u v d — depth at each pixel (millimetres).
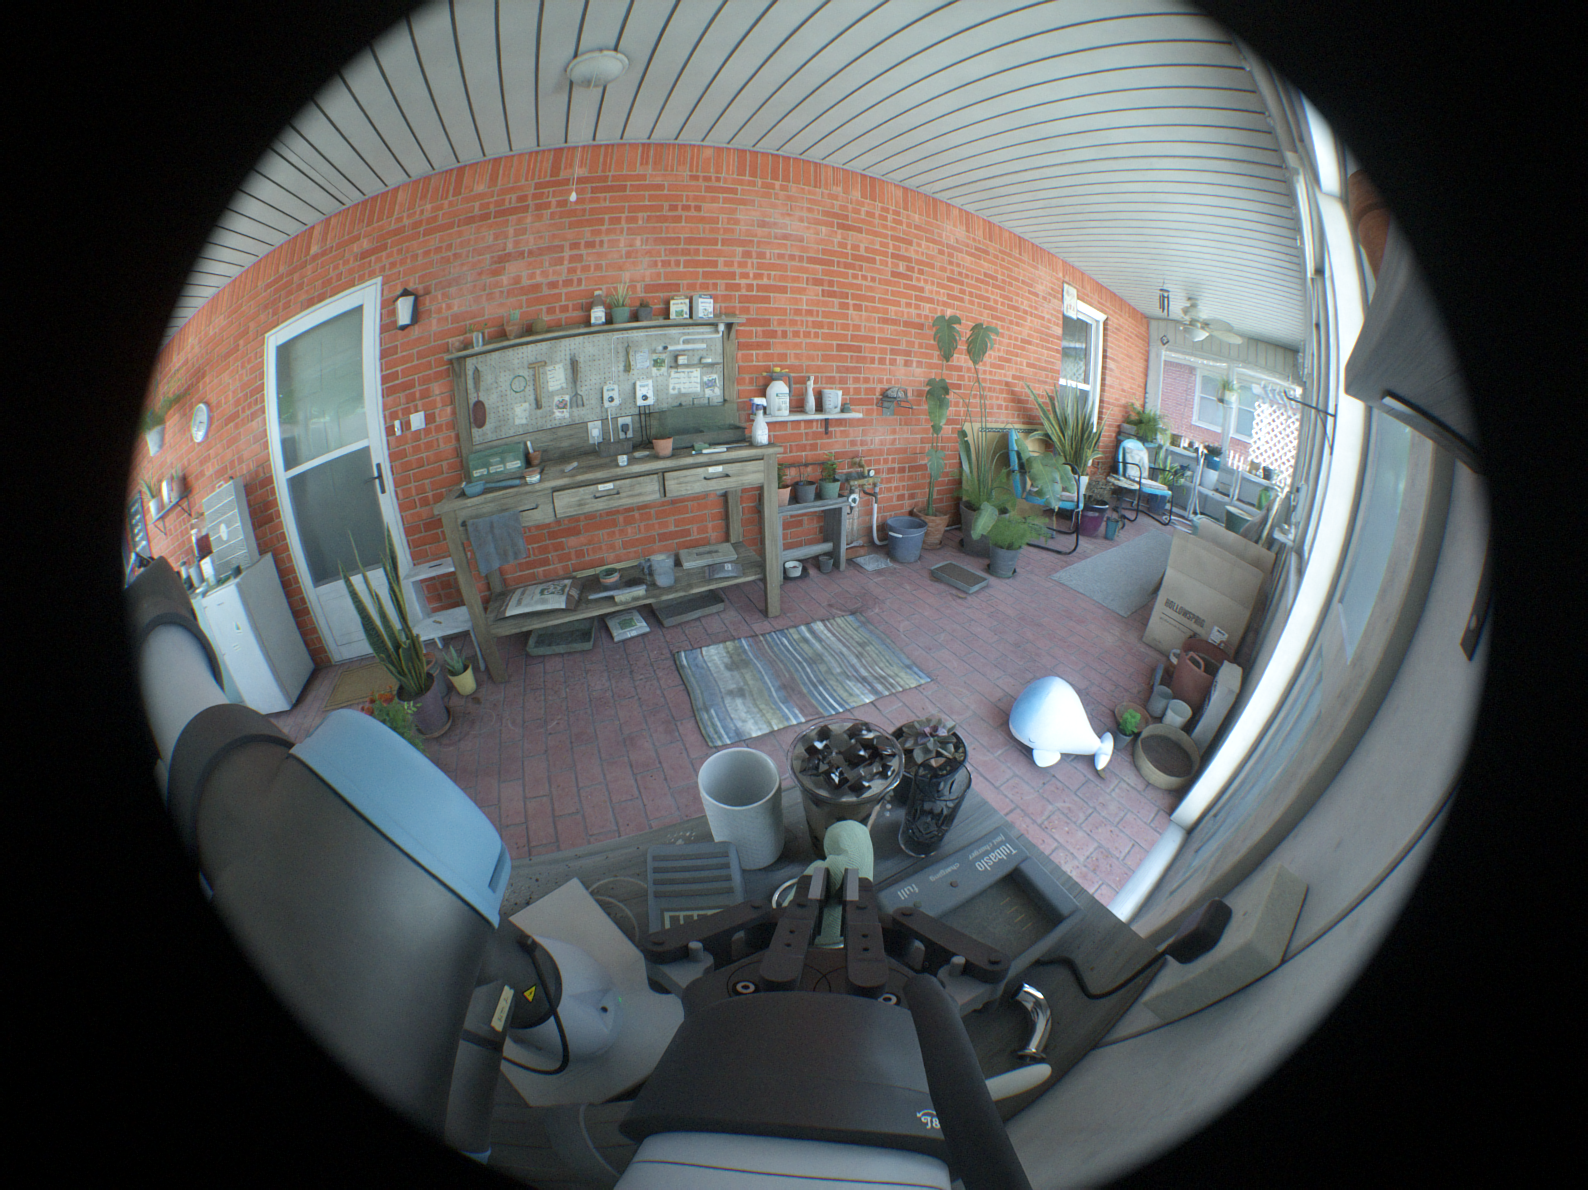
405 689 1309
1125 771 1270
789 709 1707
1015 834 394
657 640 2132
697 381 2199
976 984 91
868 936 117
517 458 1769
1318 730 172
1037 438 3715
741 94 1125
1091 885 892
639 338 1956
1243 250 1282
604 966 242
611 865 358
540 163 1250
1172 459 4693
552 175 1325
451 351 1491
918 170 1935
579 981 189
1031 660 1964
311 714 1160
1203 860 558
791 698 1770
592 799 1243
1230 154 525
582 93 848
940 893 301
